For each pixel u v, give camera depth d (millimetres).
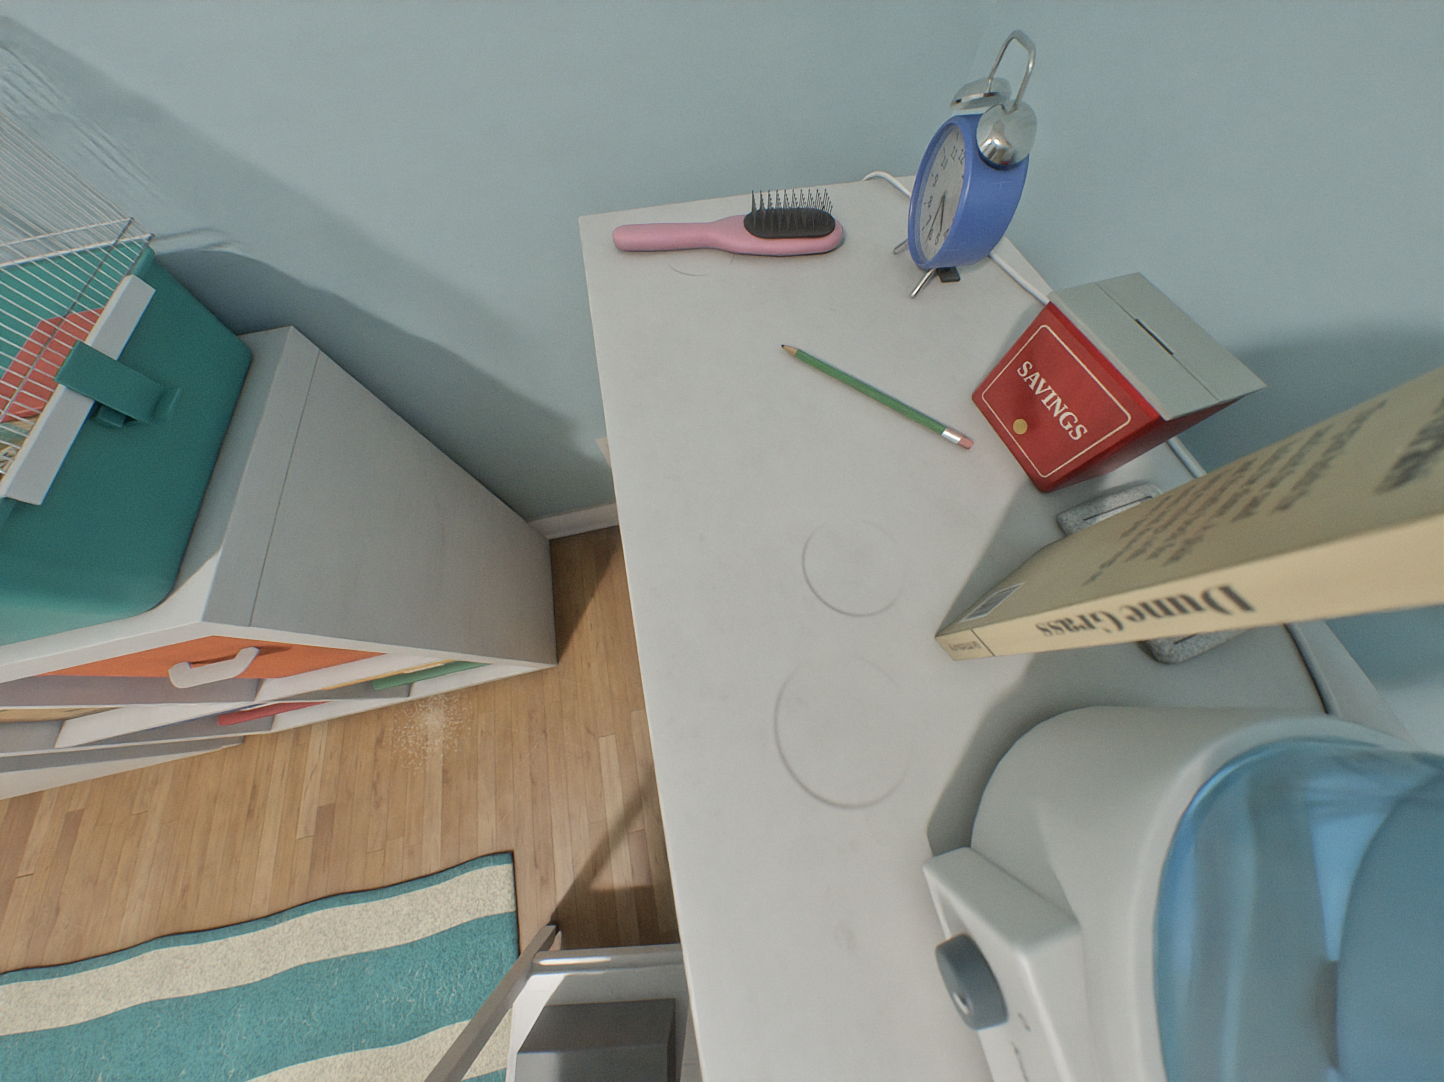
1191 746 129
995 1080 146
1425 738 220
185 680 459
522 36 324
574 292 542
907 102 430
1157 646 220
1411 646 220
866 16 360
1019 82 367
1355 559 73
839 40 372
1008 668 223
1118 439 212
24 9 243
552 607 1085
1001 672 223
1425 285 190
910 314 342
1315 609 82
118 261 317
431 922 809
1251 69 229
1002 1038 135
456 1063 494
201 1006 746
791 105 410
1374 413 108
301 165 360
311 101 325
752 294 350
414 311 512
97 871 836
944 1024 164
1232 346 270
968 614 223
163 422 338
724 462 278
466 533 746
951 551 252
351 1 285
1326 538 77
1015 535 257
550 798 912
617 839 881
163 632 320
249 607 357
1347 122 201
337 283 459
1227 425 282
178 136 321
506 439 778
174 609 322
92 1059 708
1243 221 250
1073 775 152
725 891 182
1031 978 114
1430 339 193
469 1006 758
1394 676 228
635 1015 633
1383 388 211
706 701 216
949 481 273
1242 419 274
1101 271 340
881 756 205
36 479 248
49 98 281
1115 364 202
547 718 980
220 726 830
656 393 303
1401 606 71
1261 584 88
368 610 489
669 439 286
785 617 235
